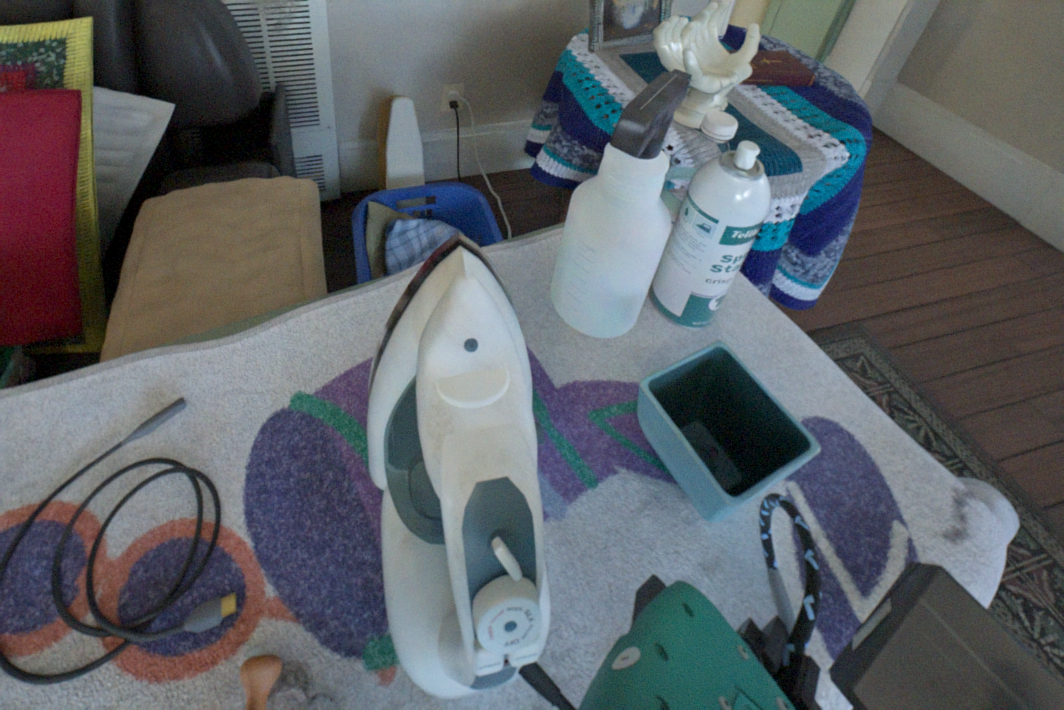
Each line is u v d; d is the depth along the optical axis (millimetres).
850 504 416
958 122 1932
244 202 819
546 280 585
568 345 521
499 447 277
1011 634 136
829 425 466
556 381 491
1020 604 952
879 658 137
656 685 194
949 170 1966
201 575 368
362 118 1671
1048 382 1309
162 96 975
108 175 895
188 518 395
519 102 1783
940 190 1898
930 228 1739
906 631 139
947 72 1966
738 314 557
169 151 1097
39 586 360
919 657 136
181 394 469
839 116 1100
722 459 437
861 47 2137
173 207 813
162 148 1050
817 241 1123
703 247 488
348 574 371
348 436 445
